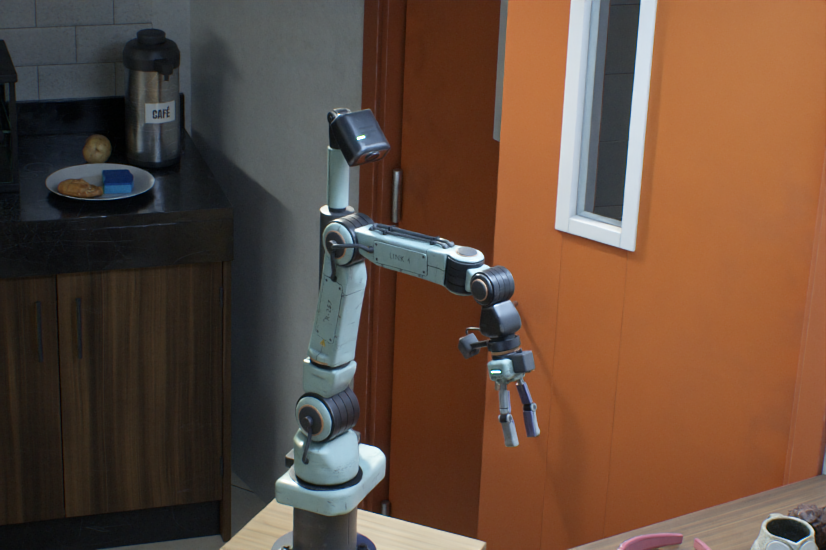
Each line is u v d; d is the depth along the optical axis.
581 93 3.189
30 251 4.277
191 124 4.963
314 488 2.801
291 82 4.415
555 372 3.387
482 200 3.842
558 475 3.451
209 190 4.489
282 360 4.714
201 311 4.497
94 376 4.476
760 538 2.650
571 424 3.398
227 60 4.702
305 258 4.505
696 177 3.090
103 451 4.557
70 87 4.831
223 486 4.694
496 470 3.541
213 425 4.622
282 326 4.681
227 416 4.624
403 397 4.276
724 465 3.217
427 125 3.983
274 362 4.757
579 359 3.345
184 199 4.423
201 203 4.402
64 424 4.499
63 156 4.680
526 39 3.221
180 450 4.620
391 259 2.606
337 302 2.701
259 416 4.893
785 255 3.028
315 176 4.388
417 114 4.012
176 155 4.644
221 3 4.678
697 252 3.130
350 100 4.178
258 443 4.928
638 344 3.257
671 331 3.207
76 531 4.660
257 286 4.770
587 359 3.334
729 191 3.059
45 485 4.544
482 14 3.727
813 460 3.003
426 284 4.099
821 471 3.006
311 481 2.806
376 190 4.135
